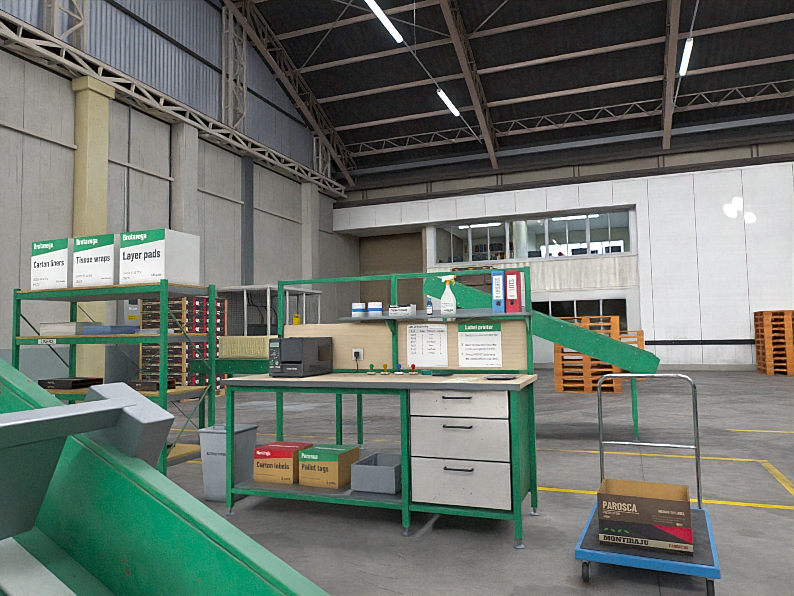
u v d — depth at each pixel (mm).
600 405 3551
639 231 16807
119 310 11508
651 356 6119
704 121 16627
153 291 4337
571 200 17540
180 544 452
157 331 4471
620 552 2667
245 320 14002
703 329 16076
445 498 3374
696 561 2549
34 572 454
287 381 3735
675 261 16424
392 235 21962
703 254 16179
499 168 18429
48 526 502
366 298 22204
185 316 10740
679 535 2631
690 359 16151
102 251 4655
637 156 16976
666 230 16552
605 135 17579
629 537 2717
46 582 450
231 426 3917
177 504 456
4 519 438
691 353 16150
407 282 21640
